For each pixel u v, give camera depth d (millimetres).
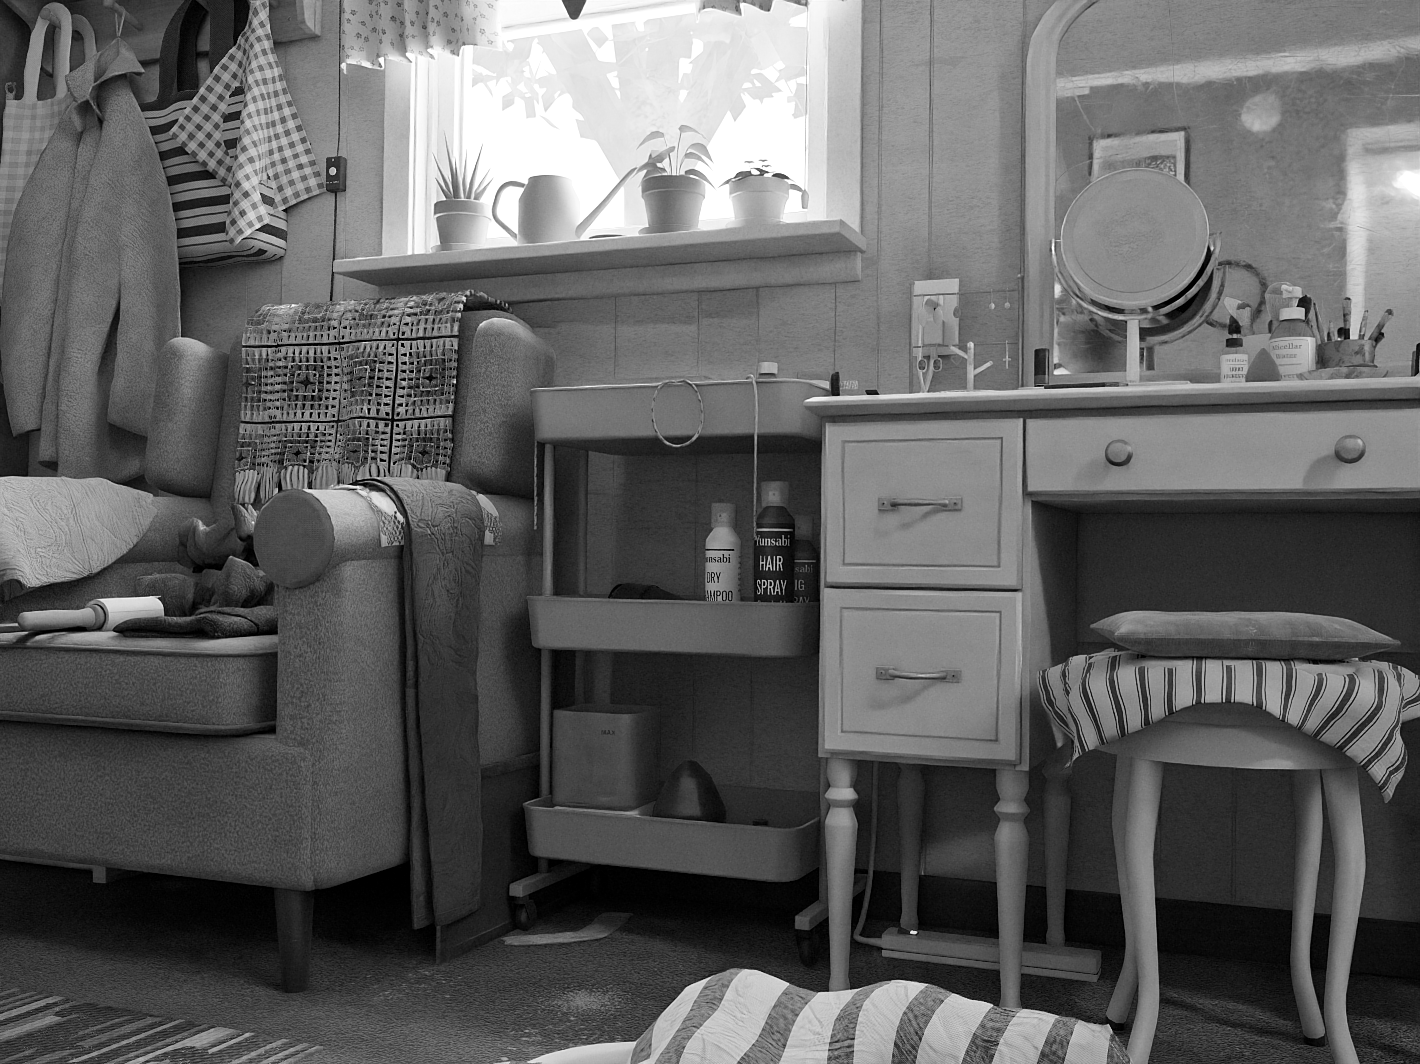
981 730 1687
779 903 2223
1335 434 1549
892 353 2188
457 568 1948
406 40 2413
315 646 1740
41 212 2631
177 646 1791
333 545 1725
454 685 1929
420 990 1784
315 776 1736
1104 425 1642
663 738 2317
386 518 1833
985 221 2138
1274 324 1839
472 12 2377
